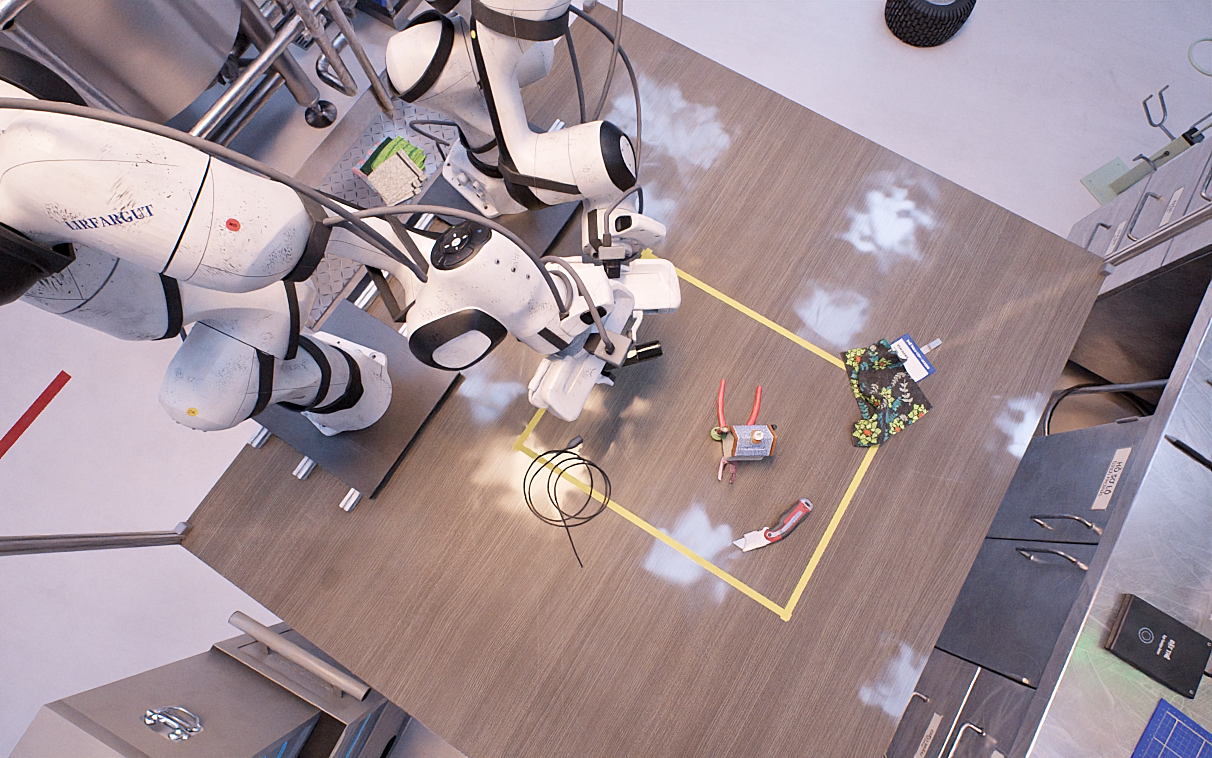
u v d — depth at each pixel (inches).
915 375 43.35
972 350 43.98
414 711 38.52
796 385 43.47
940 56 91.26
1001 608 48.48
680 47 50.66
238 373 28.08
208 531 41.38
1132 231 62.98
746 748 37.82
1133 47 91.31
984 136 87.83
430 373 42.88
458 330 23.47
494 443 42.66
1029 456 56.99
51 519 75.78
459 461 42.38
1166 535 40.01
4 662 71.76
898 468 41.96
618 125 48.88
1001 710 42.41
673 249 46.17
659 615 39.78
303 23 62.11
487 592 40.23
